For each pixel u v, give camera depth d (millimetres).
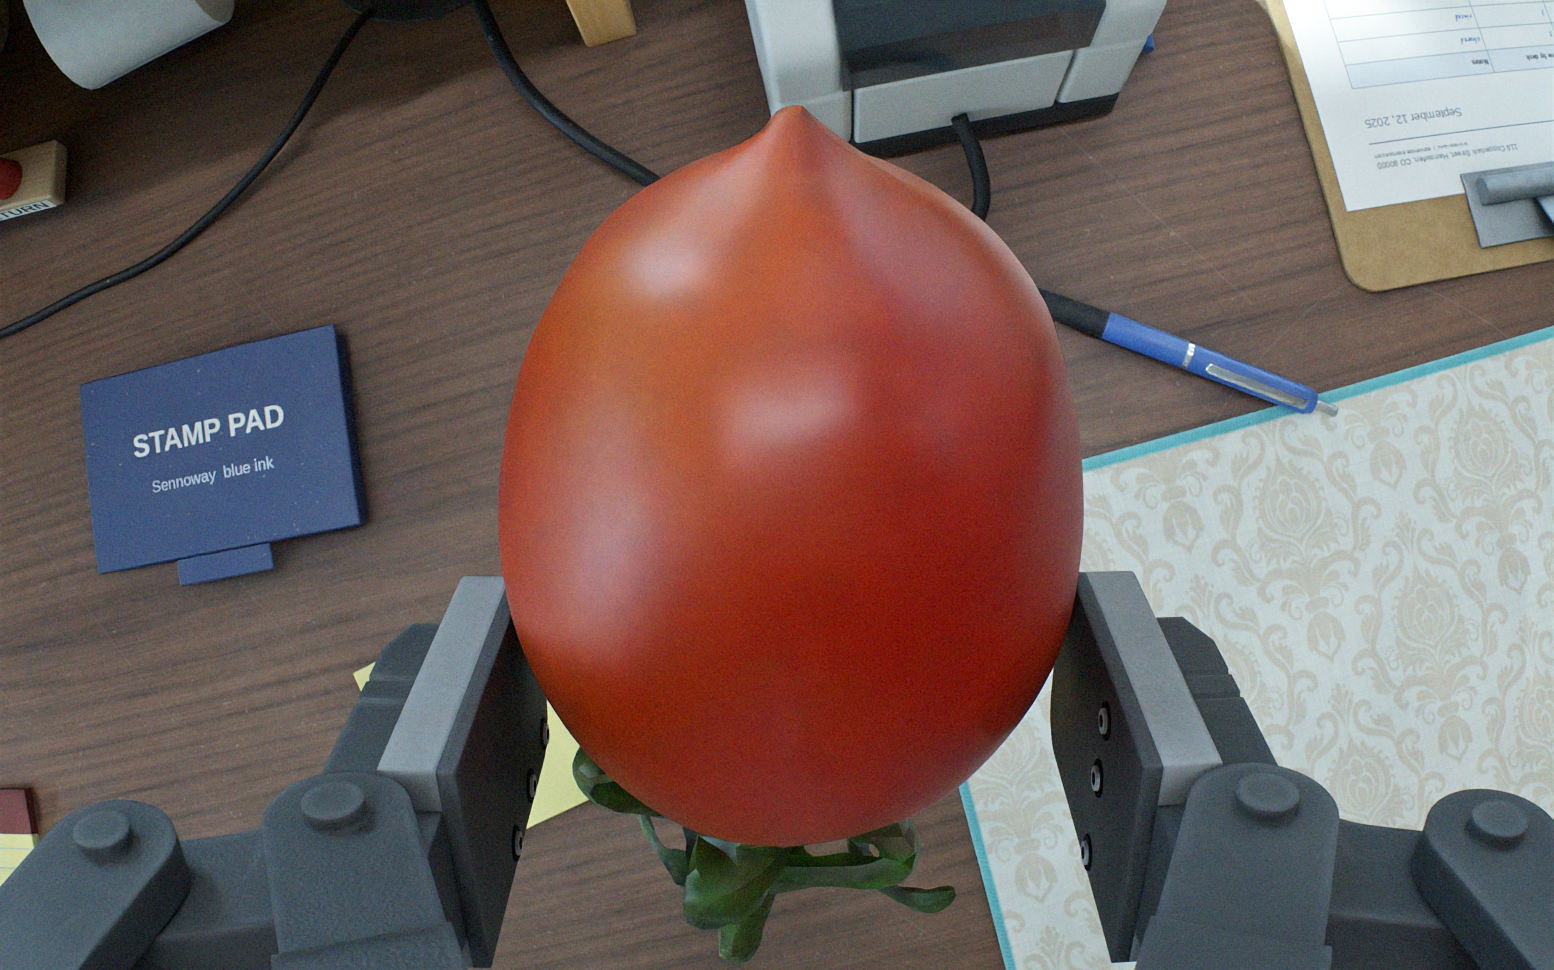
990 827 454
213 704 470
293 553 476
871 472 102
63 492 483
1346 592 459
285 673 470
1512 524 460
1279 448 467
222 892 95
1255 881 89
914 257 108
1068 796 135
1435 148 477
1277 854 92
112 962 82
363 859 92
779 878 141
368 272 489
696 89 493
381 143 495
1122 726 112
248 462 466
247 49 504
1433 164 476
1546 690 451
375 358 484
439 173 493
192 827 464
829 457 101
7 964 77
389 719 118
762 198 108
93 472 468
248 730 468
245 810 464
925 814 456
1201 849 93
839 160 110
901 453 103
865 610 104
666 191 114
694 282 105
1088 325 468
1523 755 448
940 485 104
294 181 495
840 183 109
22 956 78
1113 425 472
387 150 495
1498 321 471
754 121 491
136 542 464
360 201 493
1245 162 482
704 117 492
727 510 102
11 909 82
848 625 104
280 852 92
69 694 472
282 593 474
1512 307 472
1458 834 92
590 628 110
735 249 106
